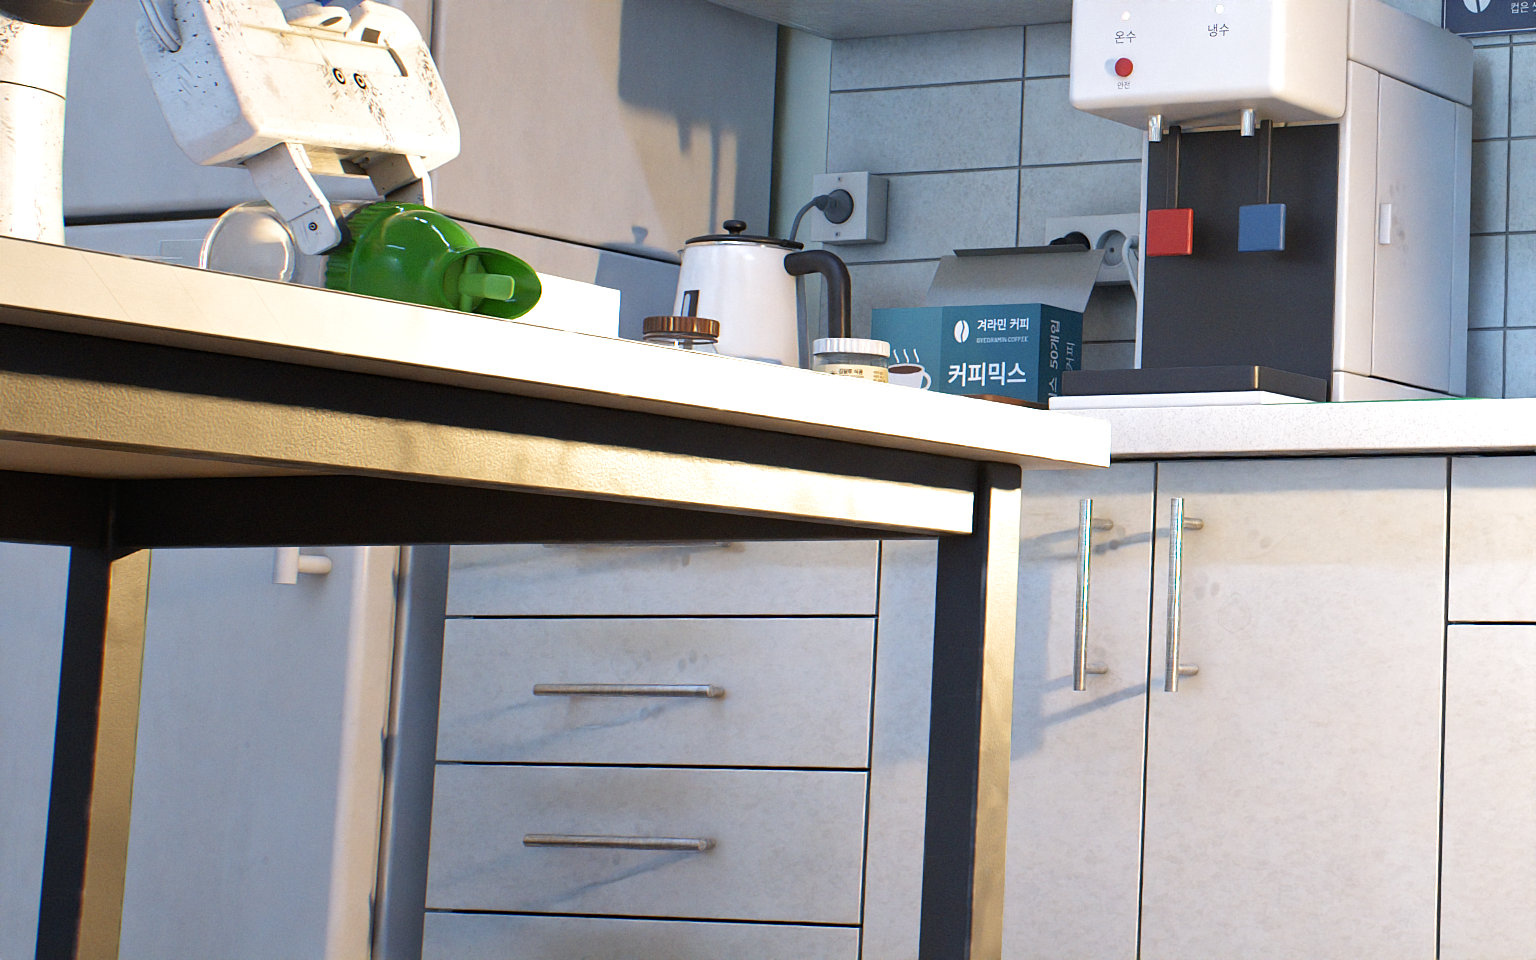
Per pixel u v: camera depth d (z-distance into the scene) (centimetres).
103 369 132.5
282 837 342.1
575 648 337.4
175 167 358.1
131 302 128.5
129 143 361.1
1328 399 331.4
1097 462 186.9
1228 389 319.6
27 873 355.0
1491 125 366.5
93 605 208.9
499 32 361.5
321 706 342.0
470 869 339.5
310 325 136.2
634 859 331.6
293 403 140.8
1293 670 304.3
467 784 340.9
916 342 362.2
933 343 361.4
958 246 393.2
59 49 186.5
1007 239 390.6
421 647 349.0
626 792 332.9
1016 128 391.8
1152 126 333.3
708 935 327.0
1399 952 296.9
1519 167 364.6
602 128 375.3
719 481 164.5
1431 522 300.3
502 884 337.7
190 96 152.5
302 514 203.9
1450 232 353.4
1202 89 325.3
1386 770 299.4
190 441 136.1
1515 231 364.0
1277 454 306.9
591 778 334.8
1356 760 300.7
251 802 344.2
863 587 324.3
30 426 129.5
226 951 343.2
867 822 321.7
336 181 349.1
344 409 143.2
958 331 360.4
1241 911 303.7
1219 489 309.5
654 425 160.4
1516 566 296.4
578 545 333.4
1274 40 322.7
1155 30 328.2
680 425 162.1
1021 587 317.1
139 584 210.7
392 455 145.6
